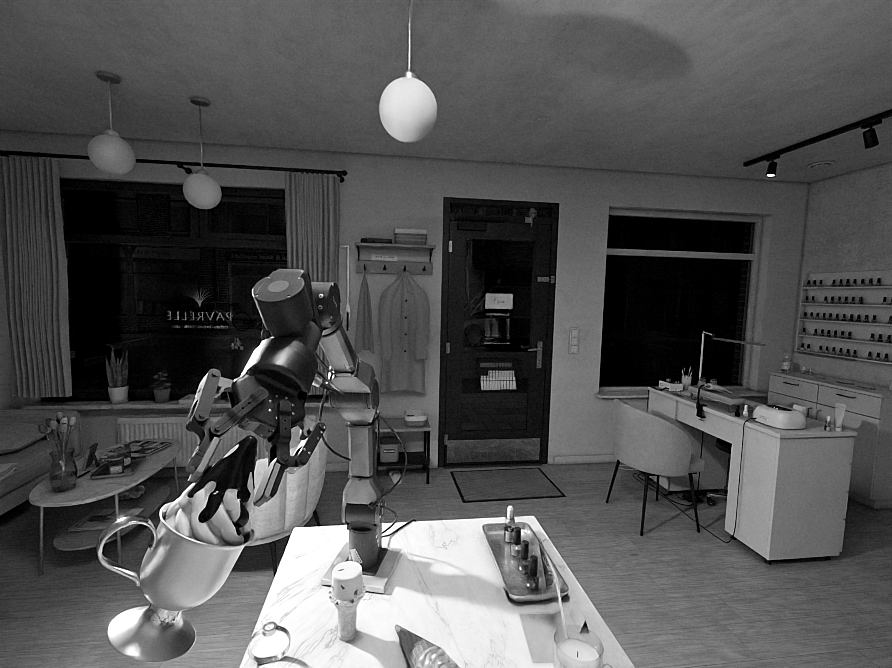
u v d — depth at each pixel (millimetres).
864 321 3435
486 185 3546
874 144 2516
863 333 3477
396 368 3453
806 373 3880
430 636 755
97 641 1816
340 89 2325
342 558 948
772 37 1782
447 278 3575
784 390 3789
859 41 1796
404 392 3615
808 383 3575
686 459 2648
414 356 3483
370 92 2352
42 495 2149
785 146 3028
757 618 2033
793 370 4074
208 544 347
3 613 1959
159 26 1801
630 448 2781
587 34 1790
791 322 4051
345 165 3383
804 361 3968
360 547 899
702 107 2444
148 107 2613
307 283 526
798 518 2424
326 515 2880
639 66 2027
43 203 2928
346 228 3428
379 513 895
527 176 3585
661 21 1695
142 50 1986
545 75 2129
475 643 742
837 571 2402
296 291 481
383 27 1773
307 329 528
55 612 1972
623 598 2148
